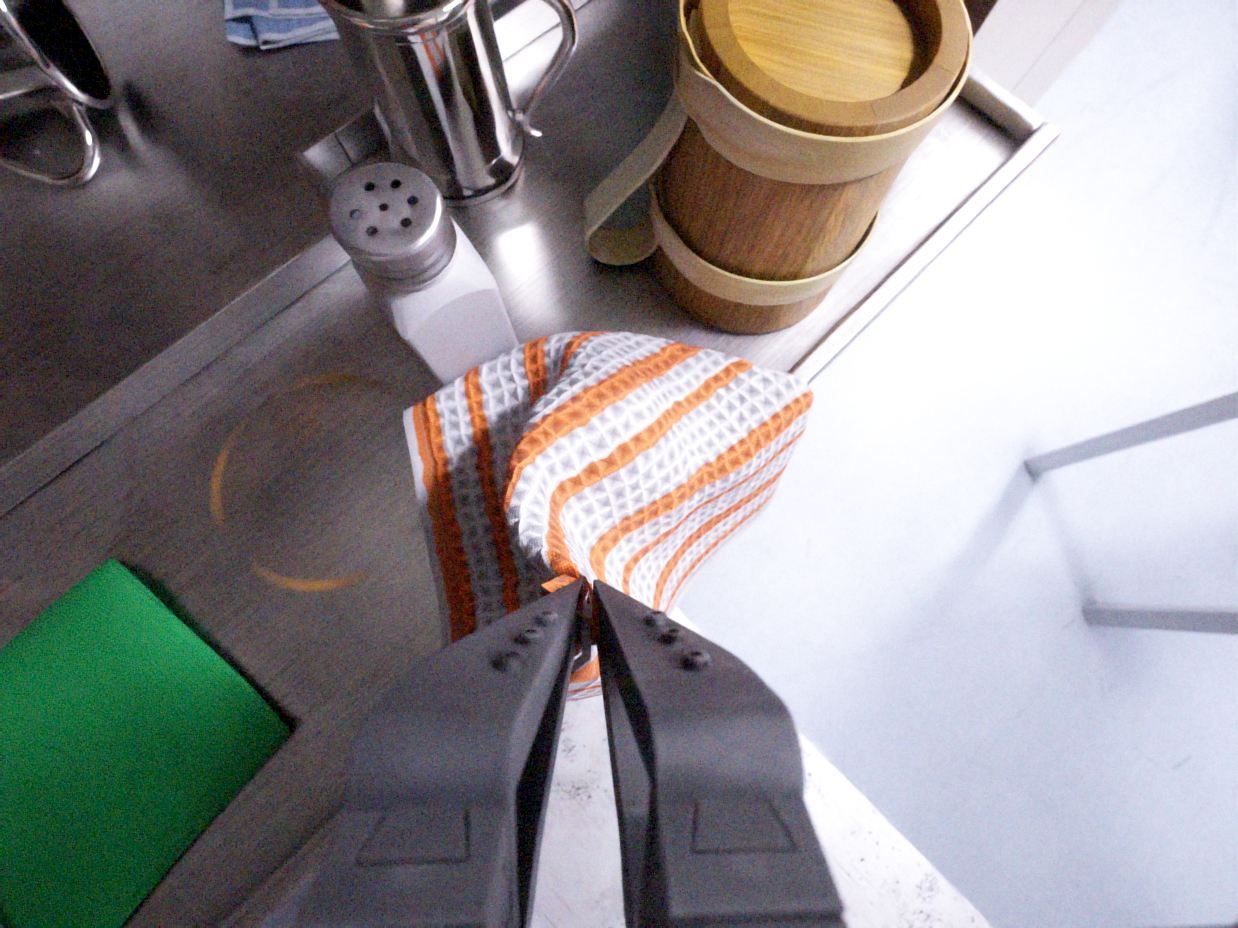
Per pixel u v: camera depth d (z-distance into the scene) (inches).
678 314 11.13
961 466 48.19
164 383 10.02
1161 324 52.46
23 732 8.48
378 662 9.34
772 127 6.57
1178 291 53.41
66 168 11.29
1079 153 56.79
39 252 10.82
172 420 10.16
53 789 8.49
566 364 9.17
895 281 10.99
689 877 2.26
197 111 11.75
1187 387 51.00
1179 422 35.40
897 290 10.96
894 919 13.10
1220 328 52.65
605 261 11.01
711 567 45.16
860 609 44.91
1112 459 48.99
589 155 11.93
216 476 9.94
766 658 43.68
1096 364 51.14
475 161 10.29
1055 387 50.40
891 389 49.62
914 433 48.72
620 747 4.05
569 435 7.60
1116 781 42.70
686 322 11.10
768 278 9.31
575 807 13.35
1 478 9.09
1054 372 50.75
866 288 11.47
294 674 9.24
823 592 45.10
